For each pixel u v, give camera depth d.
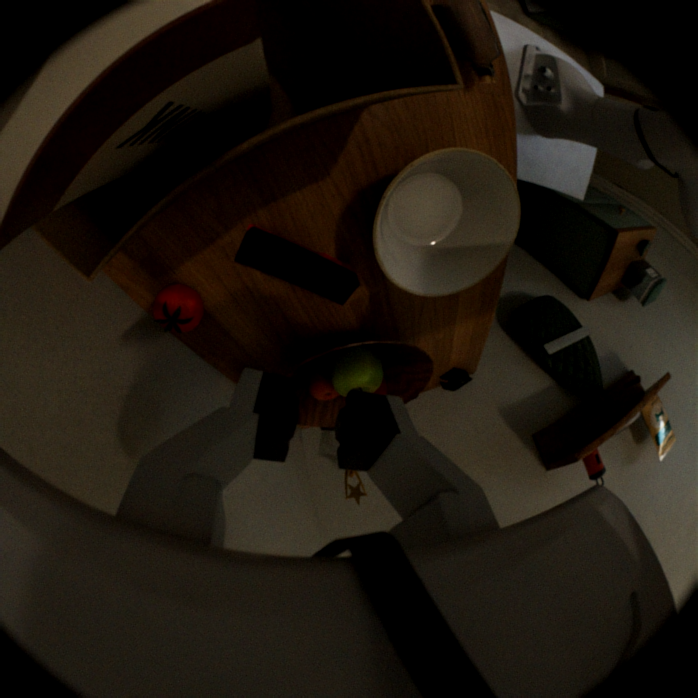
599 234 0.346
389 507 0.465
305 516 0.450
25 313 0.087
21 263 0.077
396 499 0.054
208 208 0.170
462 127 0.127
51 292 0.115
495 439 0.464
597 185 0.648
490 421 0.489
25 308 0.087
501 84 0.074
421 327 0.370
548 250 0.606
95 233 0.083
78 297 0.148
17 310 0.079
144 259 0.189
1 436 0.052
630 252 0.317
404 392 0.421
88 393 0.145
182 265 0.210
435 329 0.381
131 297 0.219
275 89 0.092
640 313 0.401
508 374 0.529
